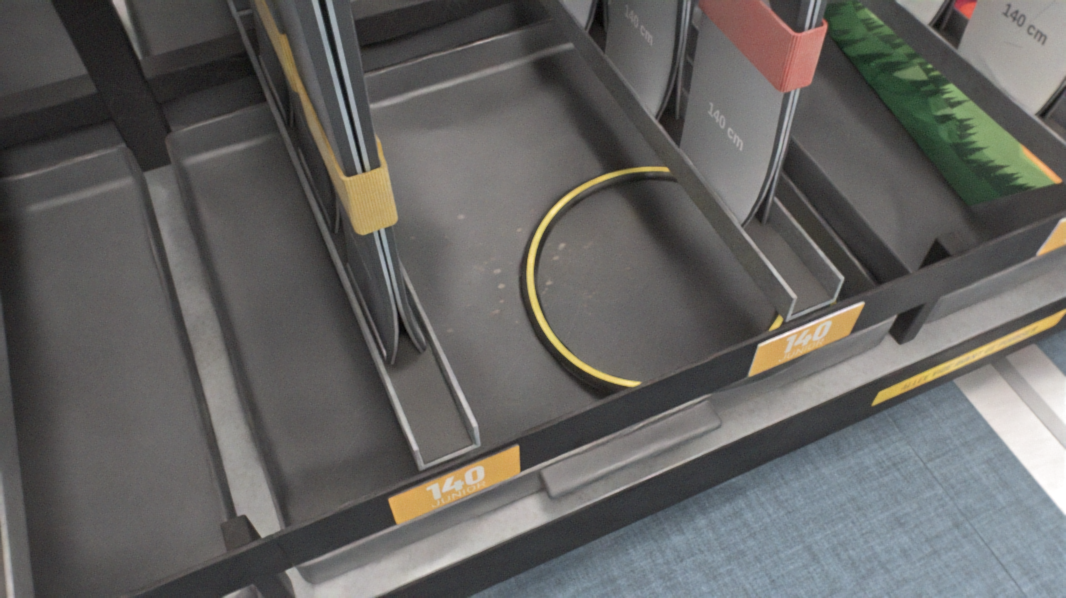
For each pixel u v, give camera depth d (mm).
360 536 564
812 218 766
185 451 679
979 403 840
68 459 676
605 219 810
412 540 629
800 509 782
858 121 881
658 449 639
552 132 876
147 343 736
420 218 812
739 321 744
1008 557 756
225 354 734
